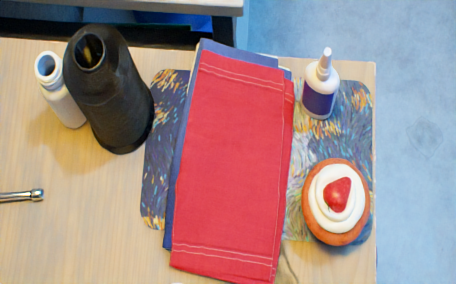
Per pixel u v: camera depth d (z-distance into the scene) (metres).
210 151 0.731
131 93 0.672
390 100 1.708
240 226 0.710
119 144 0.736
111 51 0.638
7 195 0.735
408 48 1.741
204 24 1.512
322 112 0.731
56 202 0.744
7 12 1.155
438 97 1.705
